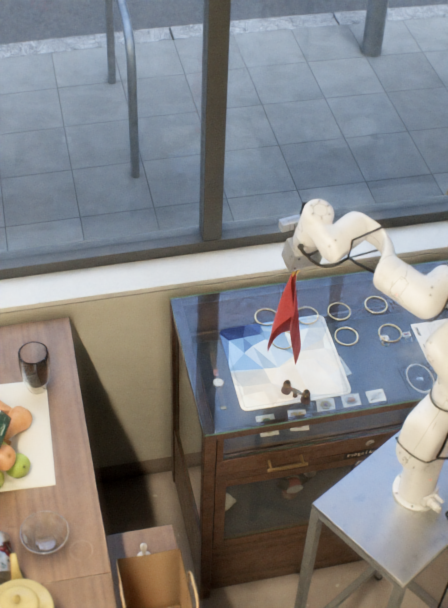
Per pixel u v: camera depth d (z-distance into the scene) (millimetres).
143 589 2611
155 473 3828
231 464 2929
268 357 2992
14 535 2585
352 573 3565
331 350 3018
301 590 2992
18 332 3056
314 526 2730
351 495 2696
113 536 2862
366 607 3475
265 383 2926
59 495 2673
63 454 2763
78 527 2609
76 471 2727
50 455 2758
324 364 2981
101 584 2501
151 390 3477
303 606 3069
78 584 2498
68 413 2858
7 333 3052
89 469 2733
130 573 2543
